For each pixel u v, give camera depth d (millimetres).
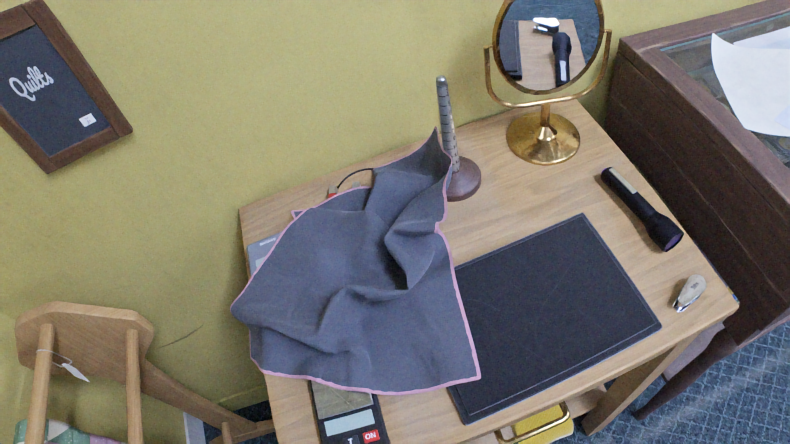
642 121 705
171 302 880
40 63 447
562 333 516
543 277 561
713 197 594
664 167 691
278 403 541
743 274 576
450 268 592
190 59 529
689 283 512
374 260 612
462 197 662
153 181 649
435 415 505
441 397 515
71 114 505
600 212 617
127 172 619
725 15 677
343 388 516
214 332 1011
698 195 627
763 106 557
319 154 721
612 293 532
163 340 973
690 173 629
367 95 664
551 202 640
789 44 623
